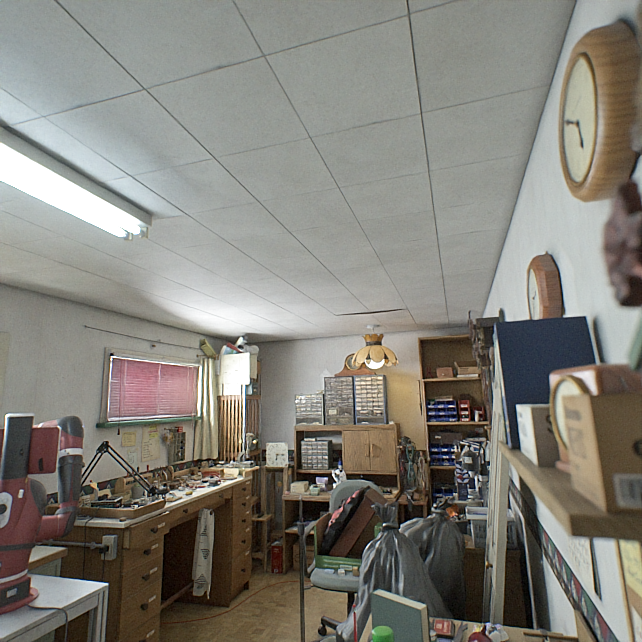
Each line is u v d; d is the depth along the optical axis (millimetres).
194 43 891
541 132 1177
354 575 2638
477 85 1034
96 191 1418
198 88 1016
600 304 827
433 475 4281
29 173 1210
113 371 3198
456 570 2130
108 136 1185
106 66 945
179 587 3507
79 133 1170
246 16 833
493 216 1778
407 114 1127
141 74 970
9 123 1125
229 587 3393
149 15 827
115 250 2035
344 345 4823
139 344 3551
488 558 2161
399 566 1852
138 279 2501
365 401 4372
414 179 1459
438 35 890
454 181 1482
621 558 812
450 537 2187
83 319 3037
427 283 2764
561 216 1046
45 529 1700
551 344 867
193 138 1202
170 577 3545
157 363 3679
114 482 3185
